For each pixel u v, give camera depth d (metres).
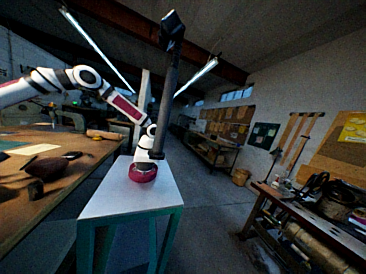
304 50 1.610
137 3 1.491
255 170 2.051
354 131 1.117
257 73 2.366
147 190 0.437
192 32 1.755
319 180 0.752
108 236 0.679
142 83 2.110
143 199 0.387
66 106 2.985
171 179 0.556
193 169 2.401
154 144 0.410
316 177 0.717
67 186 0.353
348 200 0.636
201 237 0.983
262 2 1.163
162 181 0.521
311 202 0.806
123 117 2.312
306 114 1.465
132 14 1.669
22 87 0.229
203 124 4.395
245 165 2.270
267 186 0.908
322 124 1.346
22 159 0.430
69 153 0.526
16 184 0.319
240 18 1.360
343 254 0.506
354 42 1.220
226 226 1.157
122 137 1.069
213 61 1.869
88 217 0.286
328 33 1.310
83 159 0.530
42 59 2.291
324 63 1.417
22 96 0.236
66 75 0.265
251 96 2.415
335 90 1.292
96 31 2.299
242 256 0.906
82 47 3.159
